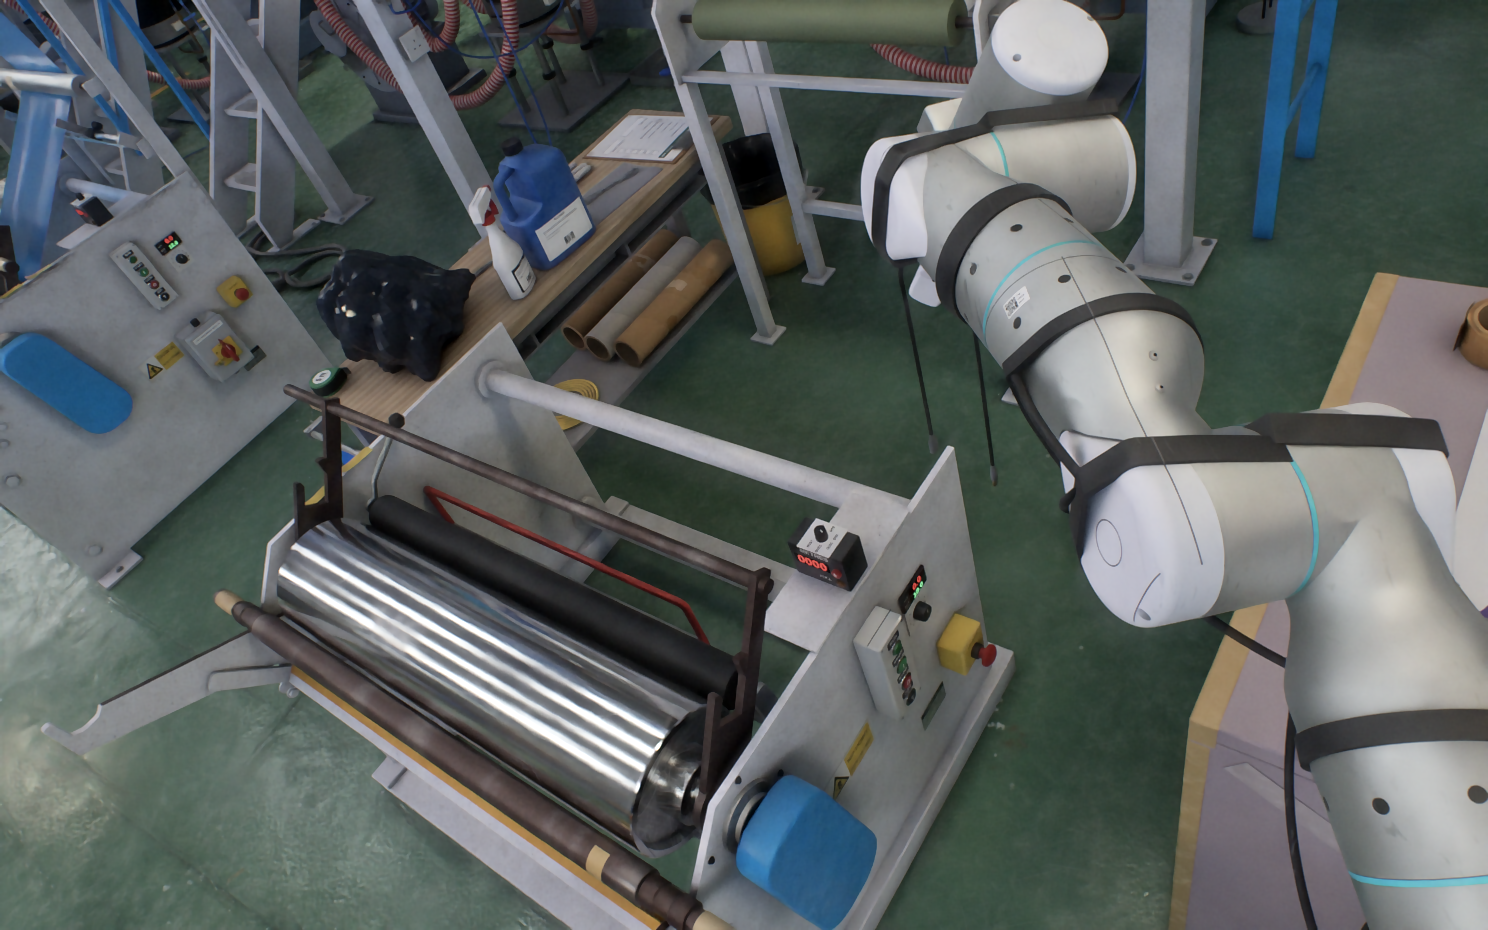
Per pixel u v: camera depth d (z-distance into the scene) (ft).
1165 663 6.279
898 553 4.710
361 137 16.243
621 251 8.397
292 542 5.982
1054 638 6.615
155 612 9.377
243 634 5.848
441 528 5.677
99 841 7.673
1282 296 8.157
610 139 8.892
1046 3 2.675
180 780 7.867
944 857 5.842
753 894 4.443
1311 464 1.676
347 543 5.560
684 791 4.179
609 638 4.857
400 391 7.077
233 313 10.289
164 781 7.906
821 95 12.779
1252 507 1.637
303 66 19.632
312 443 10.567
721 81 7.513
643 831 4.261
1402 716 1.512
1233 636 2.036
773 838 3.977
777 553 7.771
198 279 9.915
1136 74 10.962
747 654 4.099
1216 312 8.238
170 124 19.642
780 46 14.154
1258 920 4.320
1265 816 3.654
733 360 9.548
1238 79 10.474
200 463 10.434
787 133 8.933
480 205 6.977
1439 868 1.480
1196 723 3.465
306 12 21.515
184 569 9.702
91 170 11.162
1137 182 9.730
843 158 11.550
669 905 3.950
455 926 6.386
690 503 8.402
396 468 6.447
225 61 14.050
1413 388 4.161
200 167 17.437
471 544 5.515
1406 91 9.560
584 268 7.713
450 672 4.756
